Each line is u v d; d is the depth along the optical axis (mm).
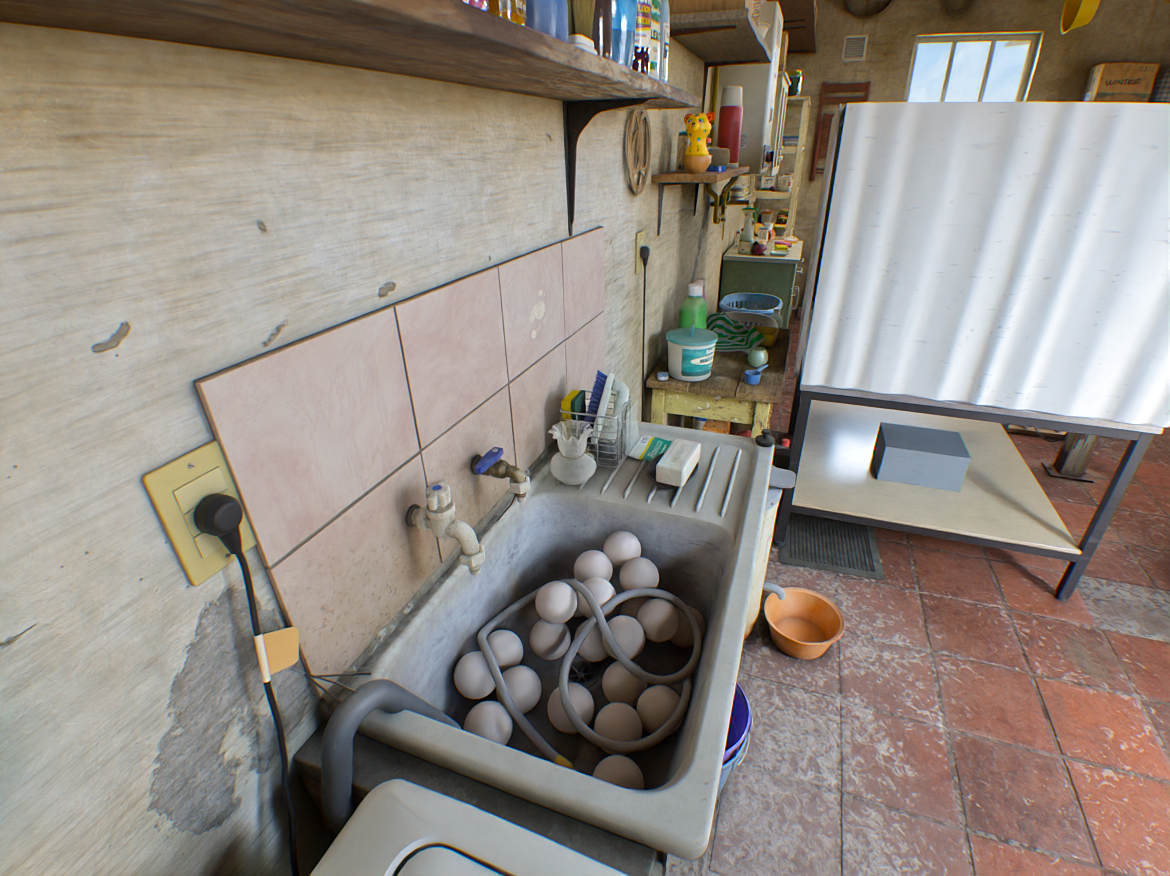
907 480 2254
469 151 783
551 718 801
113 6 296
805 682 1697
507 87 785
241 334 498
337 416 611
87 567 404
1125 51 3850
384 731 631
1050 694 1626
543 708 859
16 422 351
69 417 380
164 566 461
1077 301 1532
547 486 1109
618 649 837
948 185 1515
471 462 904
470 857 434
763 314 2981
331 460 612
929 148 1492
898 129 1495
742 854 1277
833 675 1717
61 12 299
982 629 1861
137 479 431
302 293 554
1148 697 1599
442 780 608
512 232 935
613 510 1057
